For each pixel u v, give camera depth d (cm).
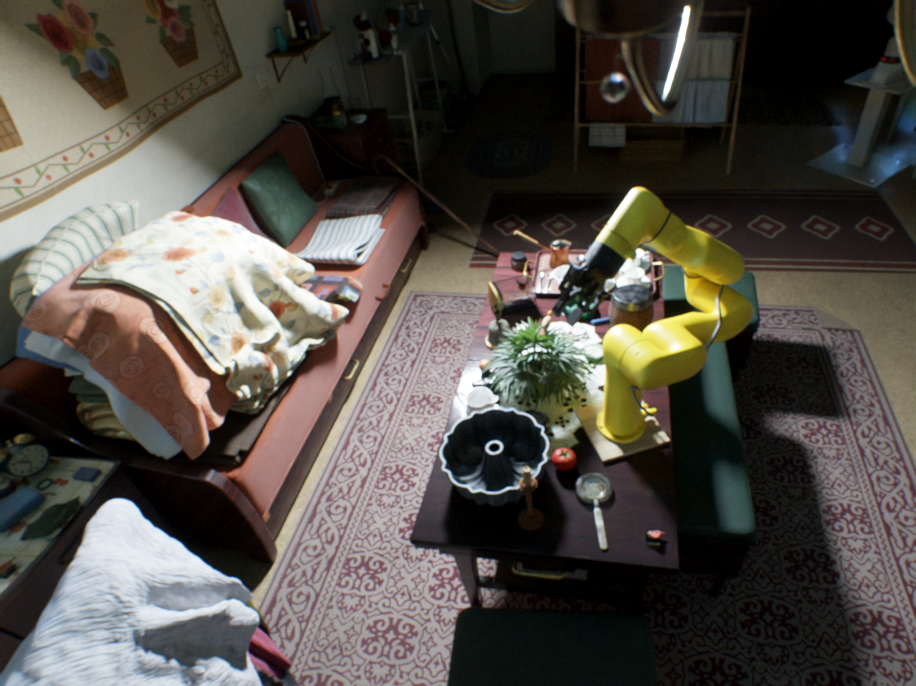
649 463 143.9
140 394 146.0
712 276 132.0
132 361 141.4
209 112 248.2
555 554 127.5
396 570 191.0
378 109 337.0
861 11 456.1
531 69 570.7
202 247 160.5
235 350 166.8
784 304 281.5
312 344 201.8
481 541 131.0
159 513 183.6
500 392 165.3
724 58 357.0
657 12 22.7
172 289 147.5
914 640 164.0
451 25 475.7
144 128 212.4
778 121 447.6
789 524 194.1
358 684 165.3
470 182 402.1
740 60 354.8
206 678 106.1
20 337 146.5
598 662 126.7
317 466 226.0
